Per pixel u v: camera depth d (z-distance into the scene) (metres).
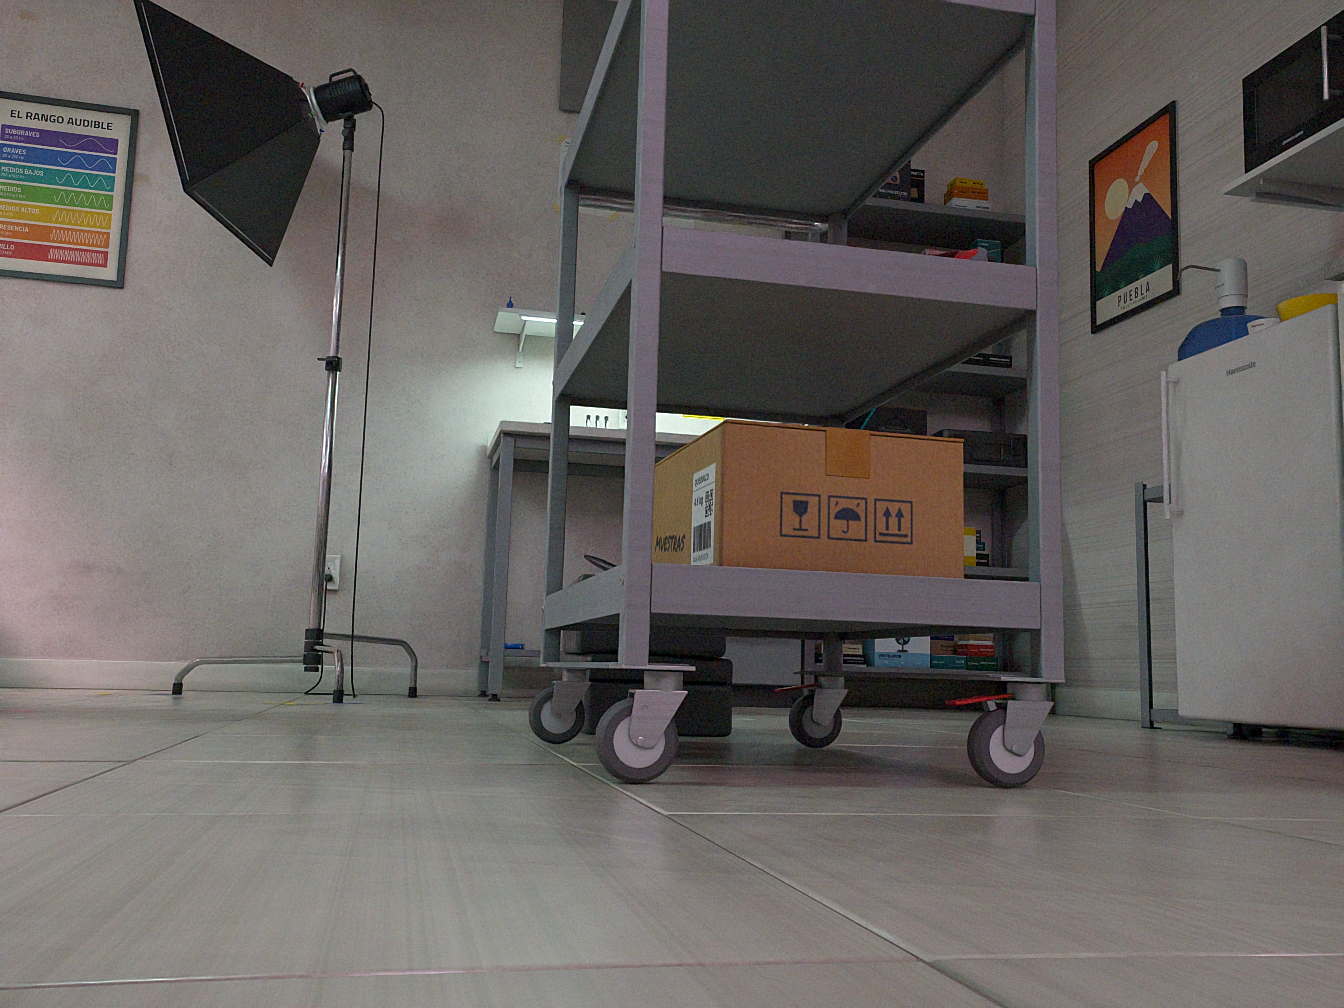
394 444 4.146
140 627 3.888
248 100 3.557
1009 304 1.243
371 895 0.552
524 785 1.089
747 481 1.181
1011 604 1.199
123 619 3.880
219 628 3.941
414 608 4.089
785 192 1.811
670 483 1.380
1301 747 2.355
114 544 3.903
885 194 4.334
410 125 4.308
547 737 1.651
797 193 1.813
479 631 4.128
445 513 4.154
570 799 0.984
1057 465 1.230
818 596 1.154
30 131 4.007
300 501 4.051
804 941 0.483
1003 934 0.509
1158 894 0.623
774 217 1.879
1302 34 3.260
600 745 1.112
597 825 0.818
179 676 3.473
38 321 3.942
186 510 3.966
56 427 3.911
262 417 4.059
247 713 2.376
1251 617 2.473
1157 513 3.723
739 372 1.590
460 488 4.177
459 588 4.131
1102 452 4.032
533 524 4.219
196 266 4.076
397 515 4.117
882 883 0.623
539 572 4.201
